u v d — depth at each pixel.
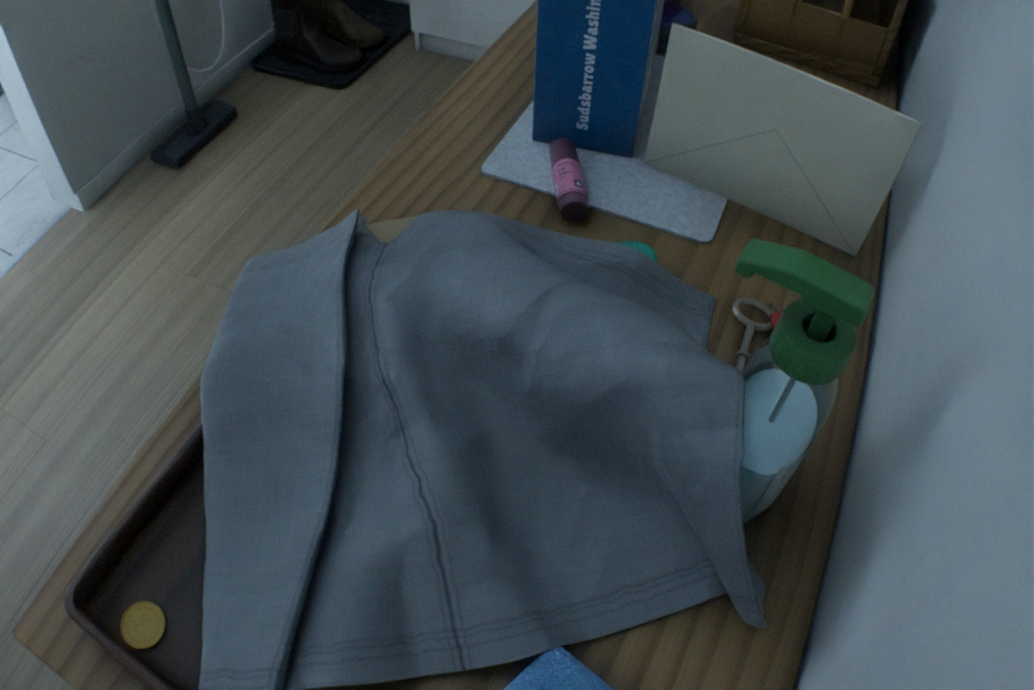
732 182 0.493
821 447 0.389
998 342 0.234
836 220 0.467
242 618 0.301
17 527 1.172
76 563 0.335
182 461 0.352
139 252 1.605
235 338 0.393
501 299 0.365
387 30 2.206
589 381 0.333
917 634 0.212
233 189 1.739
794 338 0.277
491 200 0.504
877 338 0.437
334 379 0.371
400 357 0.365
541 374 0.352
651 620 0.329
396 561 0.322
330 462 0.352
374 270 0.405
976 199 0.308
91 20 1.490
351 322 0.394
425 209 0.497
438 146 0.540
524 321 0.358
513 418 0.376
